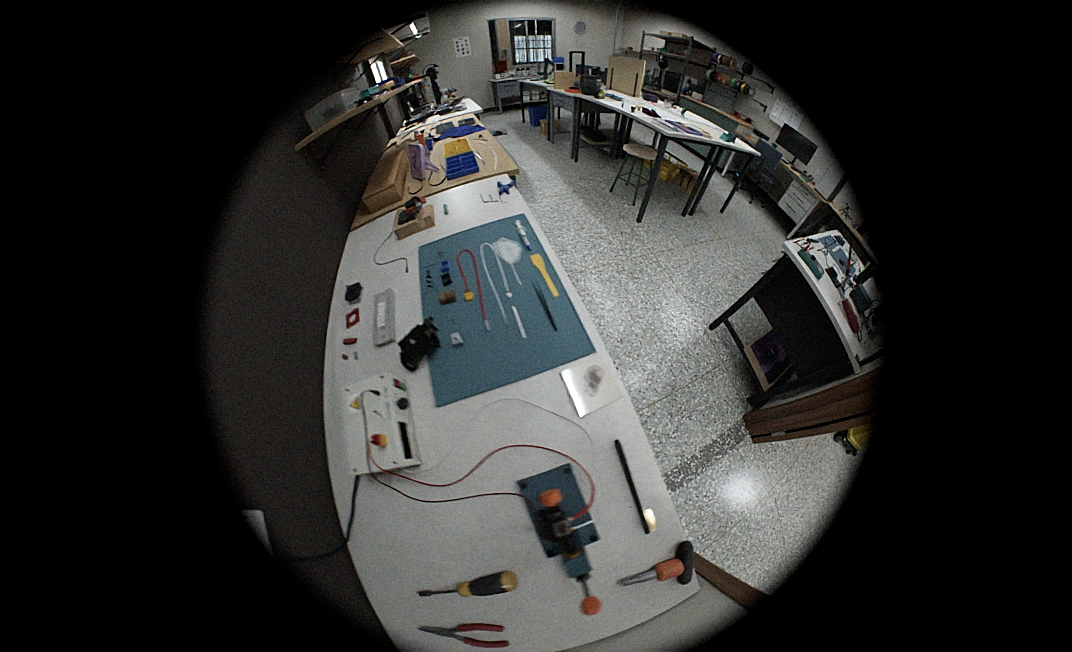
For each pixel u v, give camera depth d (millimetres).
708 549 698
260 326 235
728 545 682
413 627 171
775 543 598
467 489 302
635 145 1457
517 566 247
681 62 1791
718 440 952
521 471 314
